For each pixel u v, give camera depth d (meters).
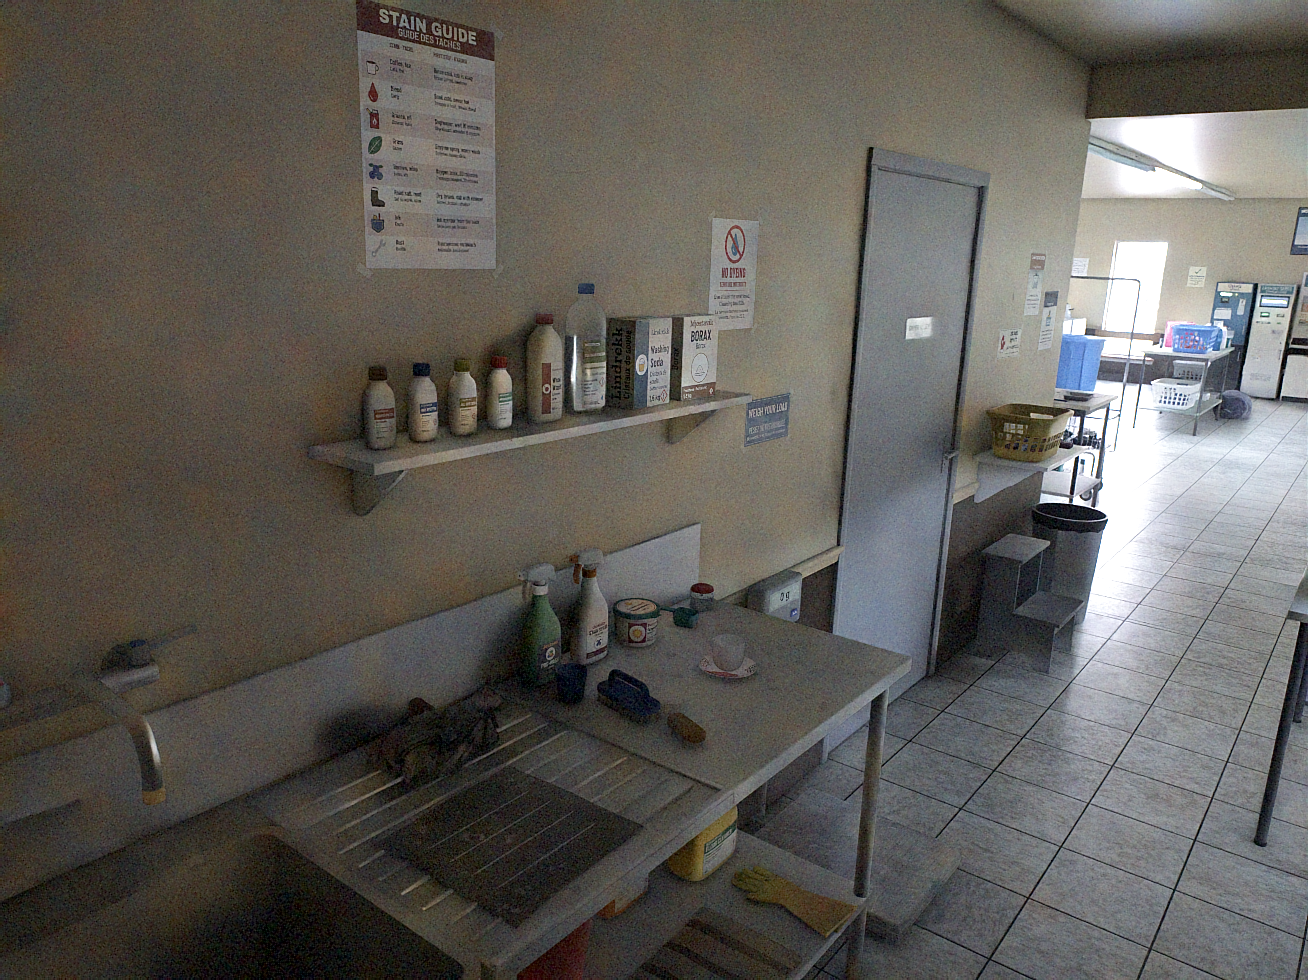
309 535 1.651
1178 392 10.458
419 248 1.725
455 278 1.801
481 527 1.967
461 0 1.703
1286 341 13.217
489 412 1.805
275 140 1.480
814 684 2.111
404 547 1.819
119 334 1.352
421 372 1.653
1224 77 4.263
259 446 1.549
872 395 3.319
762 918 2.318
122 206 1.326
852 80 2.828
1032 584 4.629
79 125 1.267
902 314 3.395
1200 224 13.768
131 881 1.402
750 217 2.536
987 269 3.965
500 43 1.787
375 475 1.655
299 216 1.533
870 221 3.045
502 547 2.025
